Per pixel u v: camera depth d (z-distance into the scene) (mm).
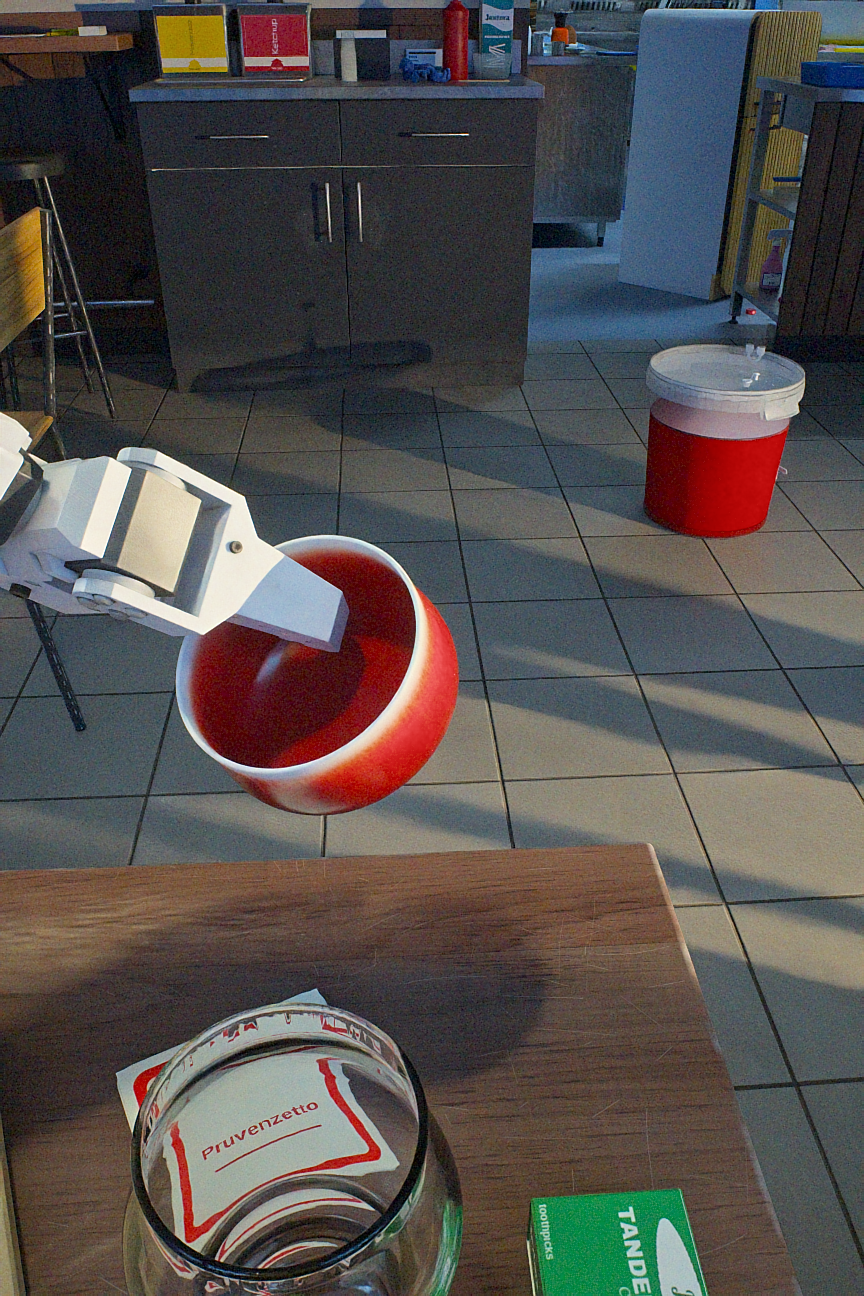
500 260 3162
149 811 1659
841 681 1972
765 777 1731
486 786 1713
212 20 2961
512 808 1667
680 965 472
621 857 531
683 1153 394
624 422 3155
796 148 4360
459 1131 402
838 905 1487
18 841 1599
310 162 2971
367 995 458
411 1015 449
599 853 534
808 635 2113
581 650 2065
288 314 3211
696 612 2191
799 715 1880
